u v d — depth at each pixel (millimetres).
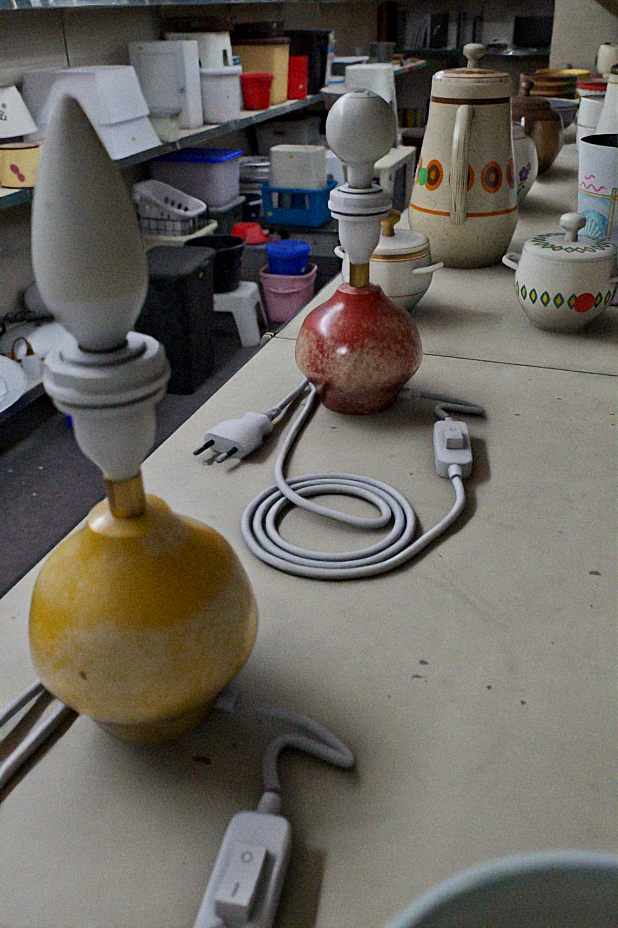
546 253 682
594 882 166
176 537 304
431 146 851
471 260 881
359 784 309
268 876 263
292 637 381
